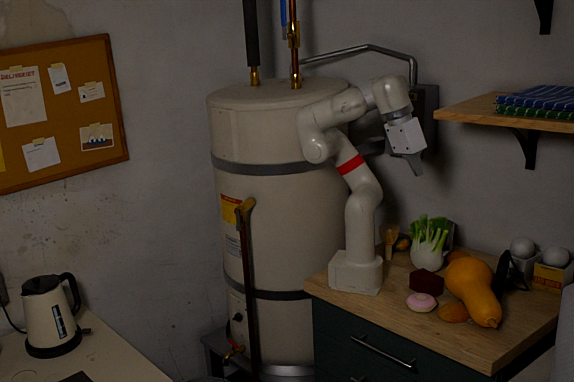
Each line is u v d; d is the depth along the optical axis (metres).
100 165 1.935
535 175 1.557
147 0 1.897
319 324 1.782
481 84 1.603
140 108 1.983
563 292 1.125
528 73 1.492
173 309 2.293
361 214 1.550
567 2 1.370
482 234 1.742
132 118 1.976
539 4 1.380
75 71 1.808
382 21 1.803
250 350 1.995
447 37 1.643
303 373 2.044
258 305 2.011
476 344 1.339
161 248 2.184
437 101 1.720
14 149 1.762
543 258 1.504
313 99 1.711
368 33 1.859
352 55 1.938
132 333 2.208
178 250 2.232
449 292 1.565
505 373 1.325
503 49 1.525
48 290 1.696
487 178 1.673
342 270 1.621
